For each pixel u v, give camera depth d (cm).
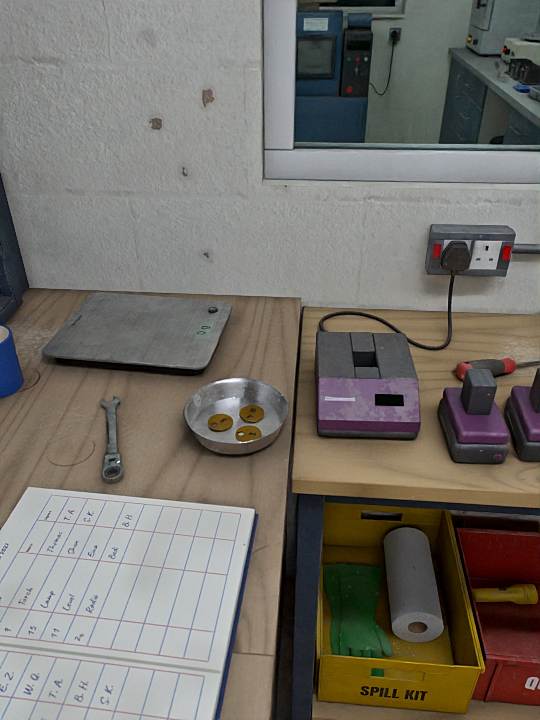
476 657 115.5
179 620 62.0
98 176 114.0
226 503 77.3
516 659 115.1
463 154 109.3
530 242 114.2
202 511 74.1
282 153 111.7
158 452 85.3
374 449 88.5
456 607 131.5
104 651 59.3
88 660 58.6
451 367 106.1
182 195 114.7
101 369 102.6
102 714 54.5
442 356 109.1
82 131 109.6
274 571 68.7
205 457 84.4
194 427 87.9
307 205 113.7
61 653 59.2
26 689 56.4
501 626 138.5
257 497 78.1
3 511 76.4
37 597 64.3
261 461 83.7
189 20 98.4
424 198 111.2
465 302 122.1
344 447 88.9
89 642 60.1
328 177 113.5
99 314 112.3
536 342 112.8
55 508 74.6
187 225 117.9
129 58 102.3
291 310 119.4
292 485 84.4
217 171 111.6
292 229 116.6
